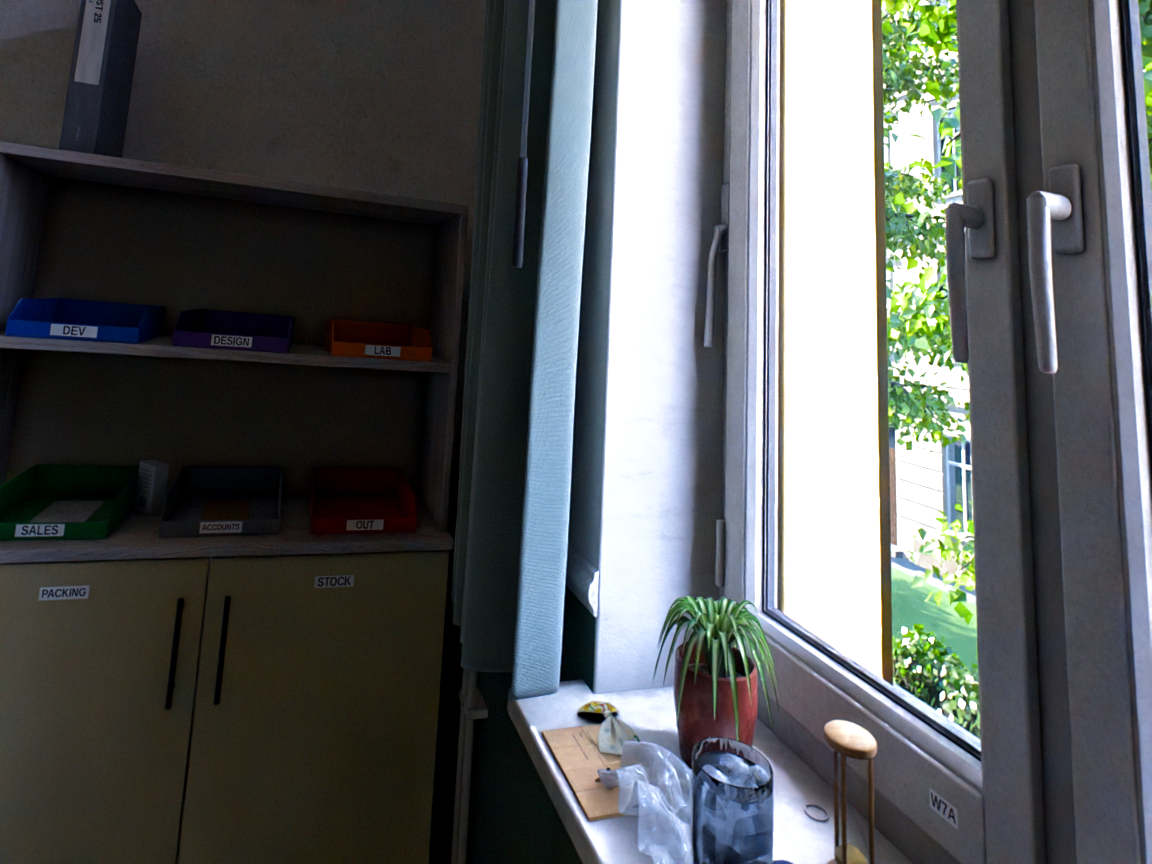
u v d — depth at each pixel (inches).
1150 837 23.47
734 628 37.00
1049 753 27.17
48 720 54.72
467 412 50.49
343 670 62.40
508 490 43.74
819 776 37.92
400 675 63.99
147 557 57.97
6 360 65.24
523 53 47.60
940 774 30.49
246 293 77.17
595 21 47.30
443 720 79.57
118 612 57.10
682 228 50.55
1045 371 26.02
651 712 42.65
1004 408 29.32
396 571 64.90
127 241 73.75
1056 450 27.99
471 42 90.16
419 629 65.02
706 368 49.91
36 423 69.20
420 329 77.13
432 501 72.95
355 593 63.46
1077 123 27.61
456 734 74.06
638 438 47.46
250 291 77.34
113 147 69.80
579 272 44.54
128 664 56.94
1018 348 29.38
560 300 43.61
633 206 49.36
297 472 76.90
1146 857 23.42
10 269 64.11
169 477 72.62
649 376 48.28
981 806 28.68
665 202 50.31
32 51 73.06
